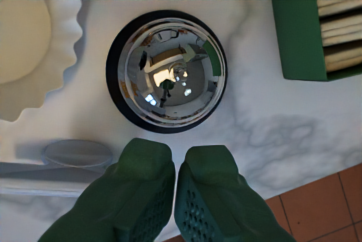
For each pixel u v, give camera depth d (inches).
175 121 10.65
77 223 4.45
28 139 11.45
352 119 13.08
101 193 4.98
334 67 10.61
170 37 10.08
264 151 12.71
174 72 9.73
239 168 12.64
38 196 11.69
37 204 11.72
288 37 11.57
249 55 12.25
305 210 53.11
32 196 11.66
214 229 4.67
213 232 4.67
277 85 12.51
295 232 53.24
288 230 53.04
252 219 4.86
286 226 52.93
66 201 11.84
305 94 12.71
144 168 5.22
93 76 11.54
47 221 11.82
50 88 9.29
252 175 12.74
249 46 12.21
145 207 4.77
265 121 12.59
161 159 5.33
